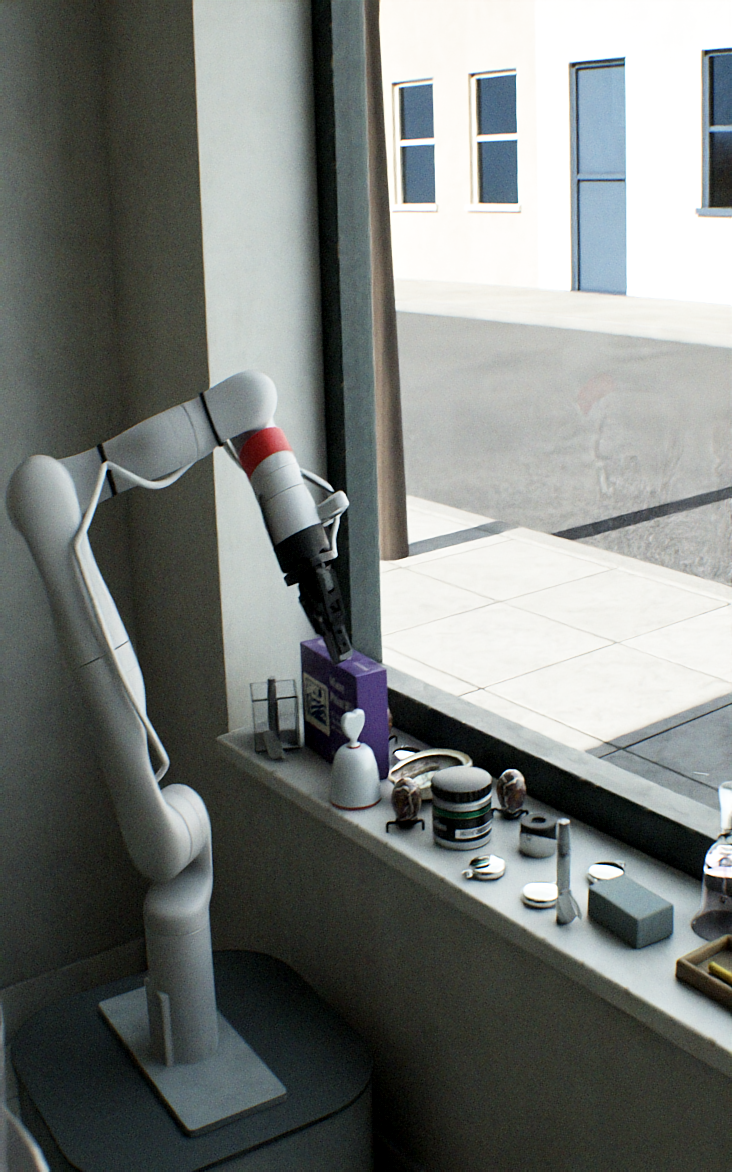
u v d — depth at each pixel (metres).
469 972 1.829
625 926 1.620
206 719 2.363
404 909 1.937
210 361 2.164
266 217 2.181
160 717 2.521
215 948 2.484
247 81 2.118
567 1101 1.695
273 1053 1.916
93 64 2.315
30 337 2.333
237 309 2.178
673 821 1.780
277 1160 1.755
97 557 2.481
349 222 2.210
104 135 2.351
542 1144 1.752
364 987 2.064
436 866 1.828
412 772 2.068
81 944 2.589
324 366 2.289
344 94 2.163
